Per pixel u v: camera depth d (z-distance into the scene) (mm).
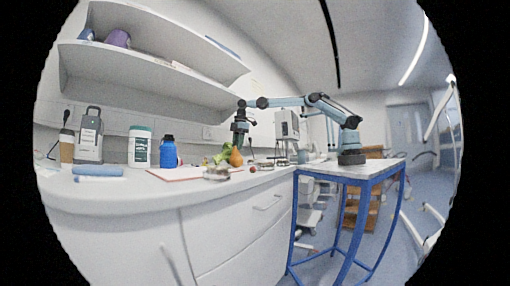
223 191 269
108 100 402
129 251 98
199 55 700
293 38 1519
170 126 644
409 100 1768
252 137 1241
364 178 270
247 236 328
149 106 597
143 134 422
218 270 222
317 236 1044
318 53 1755
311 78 2575
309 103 575
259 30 1421
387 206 1060
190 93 683
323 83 2721
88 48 145
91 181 116
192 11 796
